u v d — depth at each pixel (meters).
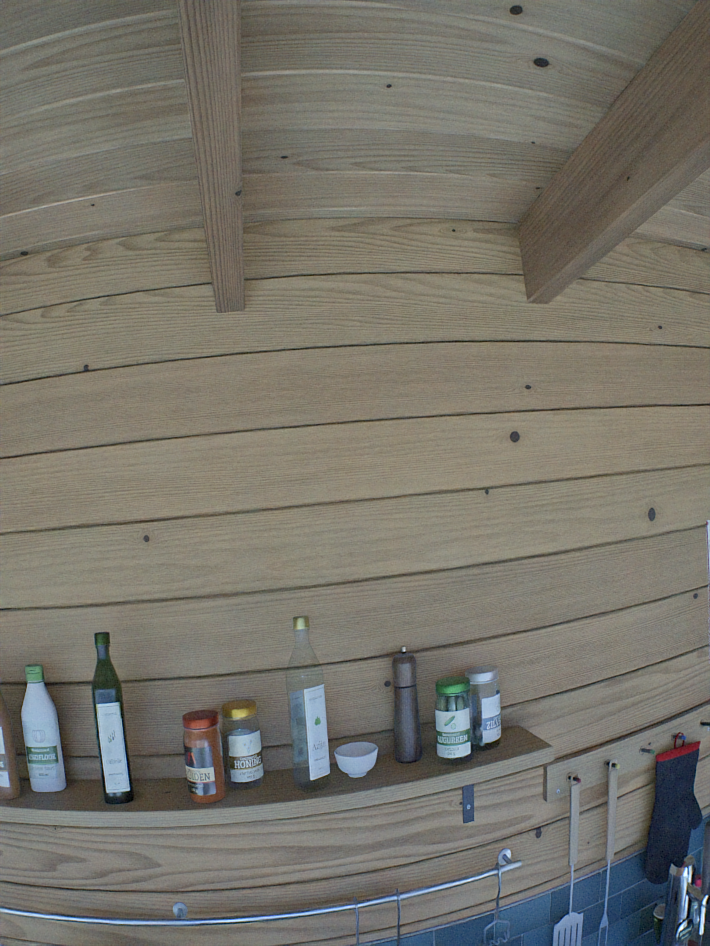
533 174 1.090
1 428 1.116
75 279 1.155
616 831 1.235
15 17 0.554
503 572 1.232
